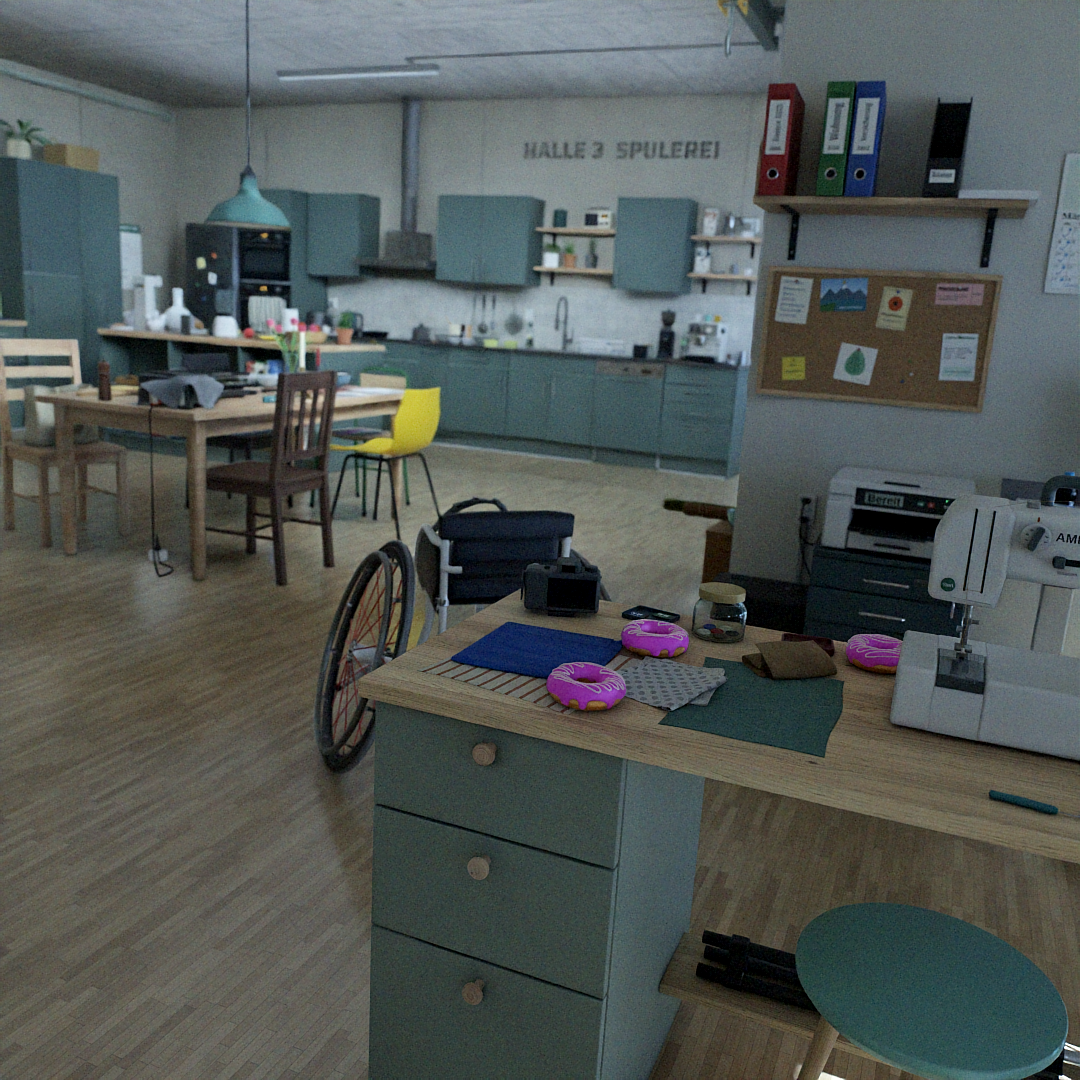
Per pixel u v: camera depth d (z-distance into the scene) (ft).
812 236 10.673
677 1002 5.821
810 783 3.575
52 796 7.897
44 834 7.345
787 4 10.490
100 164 30.563
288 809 7.928
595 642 4.919
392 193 30.461
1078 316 9.845
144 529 16.850
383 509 19.687
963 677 3.930
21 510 17.688
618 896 4.153
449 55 23.916
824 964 4.052
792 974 5.261
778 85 9.615
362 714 8.390
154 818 7.666
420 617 13.020
